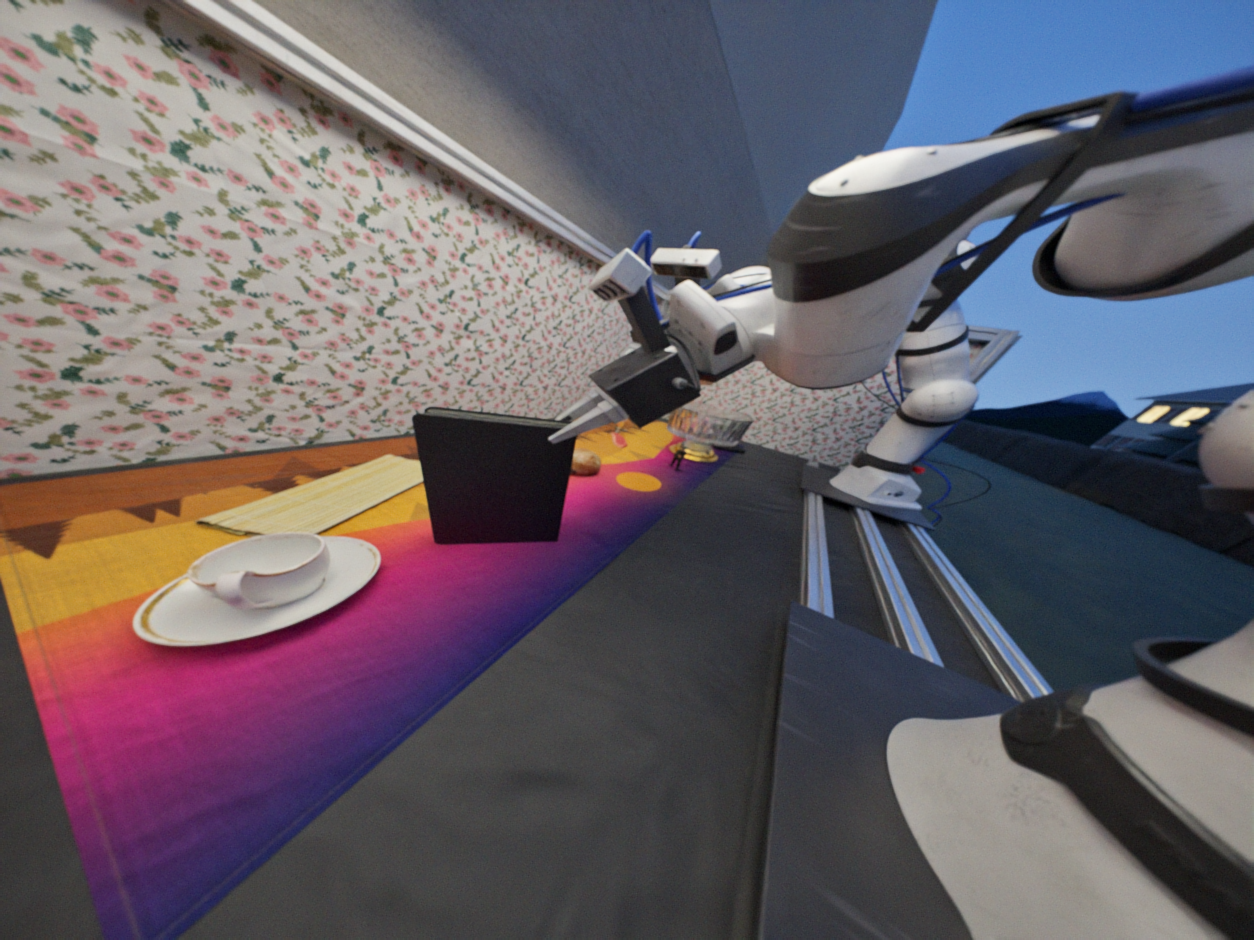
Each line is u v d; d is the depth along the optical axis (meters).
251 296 0.403
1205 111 0.131
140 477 0.373
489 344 0.713
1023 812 0.149
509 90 0.758
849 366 0.235
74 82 0.267
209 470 0.411
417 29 0.600
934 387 0.587
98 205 0.300
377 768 0.180
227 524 0.322
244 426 0.460
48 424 0.337
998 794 0.159
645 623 0.315
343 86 0.361
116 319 0.337
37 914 0.123
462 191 0.525
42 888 0.128
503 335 0.730
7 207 0.271
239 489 0.387
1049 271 0.248
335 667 0.224
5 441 0.323
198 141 0.323
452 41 0.644
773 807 0.176
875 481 0.735
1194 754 0.117
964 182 0.138
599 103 0.944
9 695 0.179
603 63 0.895
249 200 0.365
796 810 0.177
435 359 0.632
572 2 0.767
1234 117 0.132
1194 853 0.109
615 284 0.217
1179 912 0.111
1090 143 0.133
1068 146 0.136
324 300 0.459
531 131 0.840
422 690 0.221
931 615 0.418
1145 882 0.118
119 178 0.302
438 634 0.262
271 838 0.150
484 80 0.714
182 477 0.388
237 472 0.419
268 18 0.302
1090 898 0.124
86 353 0.334
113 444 0.377
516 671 0.246
